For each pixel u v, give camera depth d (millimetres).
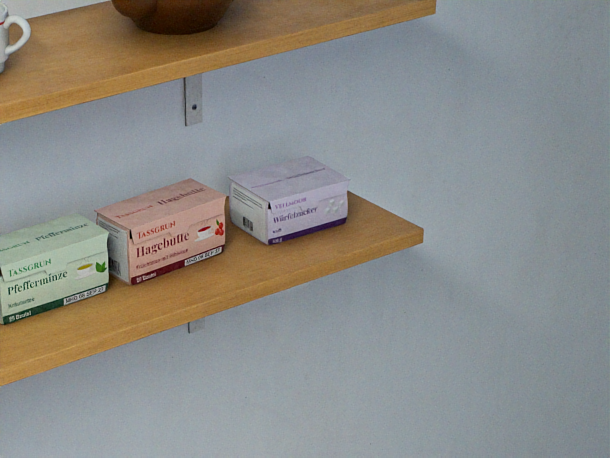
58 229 1840
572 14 2324
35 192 1925
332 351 2305
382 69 2160
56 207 1950
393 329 2358
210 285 1871
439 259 2358
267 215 1939
